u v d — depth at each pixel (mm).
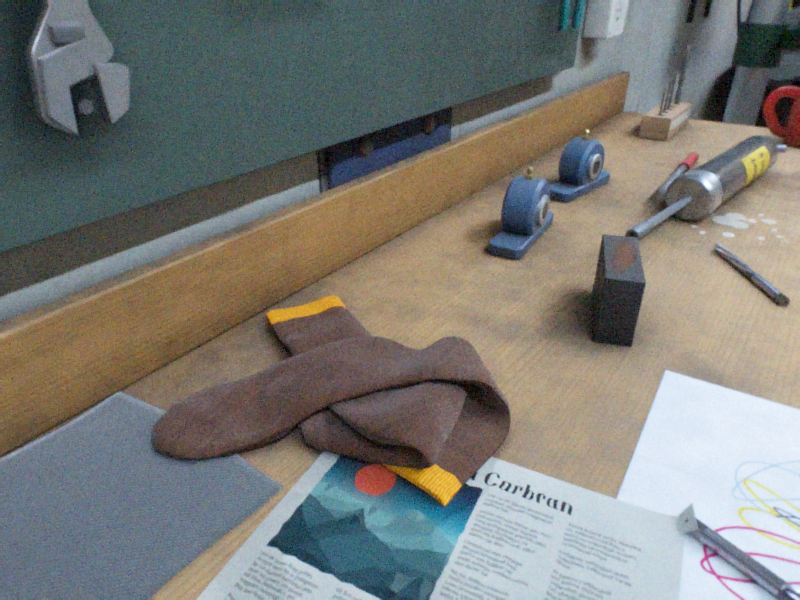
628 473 359
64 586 295
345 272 600
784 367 455
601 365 458
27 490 349
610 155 972
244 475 358
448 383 396
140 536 320
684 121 1127
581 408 413
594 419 403
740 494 344
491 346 482
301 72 478
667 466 364
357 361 424
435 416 352
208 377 447
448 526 325
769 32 1310
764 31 1312
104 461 370
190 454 365
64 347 387
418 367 400
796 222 713
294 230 534
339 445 365
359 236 618
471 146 762
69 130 319
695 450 376
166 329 449
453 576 298
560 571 300
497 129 809
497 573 300
